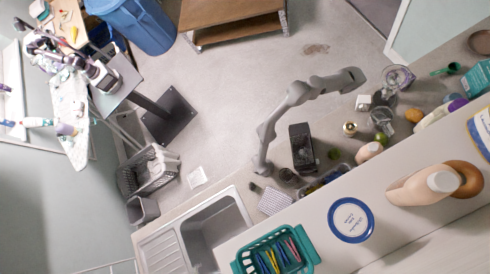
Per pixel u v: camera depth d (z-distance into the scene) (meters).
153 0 2.763
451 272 0.385
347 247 0.663
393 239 0.636
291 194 1.284
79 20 2.497
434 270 0.420
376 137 1.177
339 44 2.434
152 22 2.777
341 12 2.534
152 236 1.463
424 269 0.443
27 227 1.567
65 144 1.948
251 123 2.484
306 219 0.716
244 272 0.652
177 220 1.442
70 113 2.038
